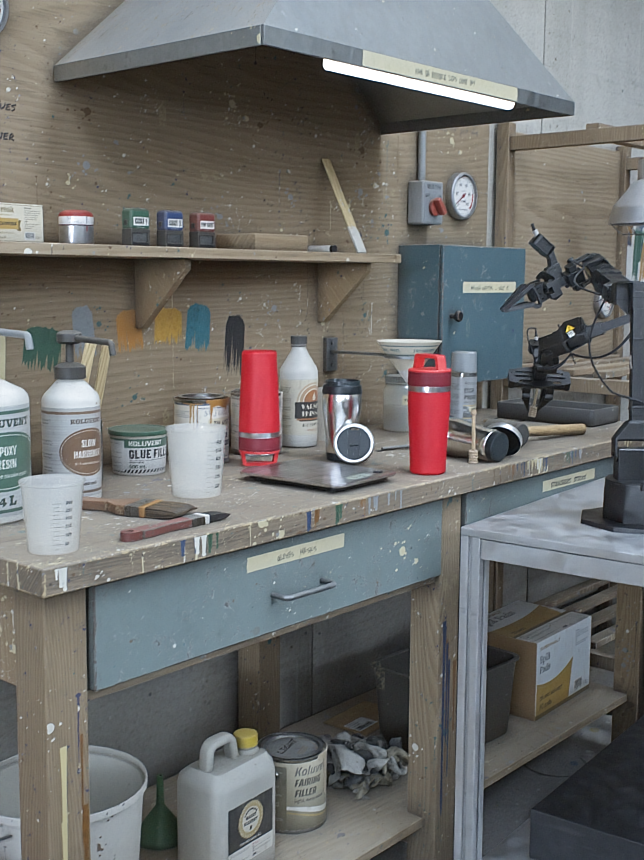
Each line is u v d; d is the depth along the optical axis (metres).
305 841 2.171
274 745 2.261
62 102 2.089
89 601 1.541
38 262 2.080
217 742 1.993
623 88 3.803
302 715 2.814
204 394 2.309
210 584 1.701
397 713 2.576
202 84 2.345
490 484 2.238
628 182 3.782
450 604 2.221
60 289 2.122
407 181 2.904
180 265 2.160
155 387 2.321
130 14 2.085
